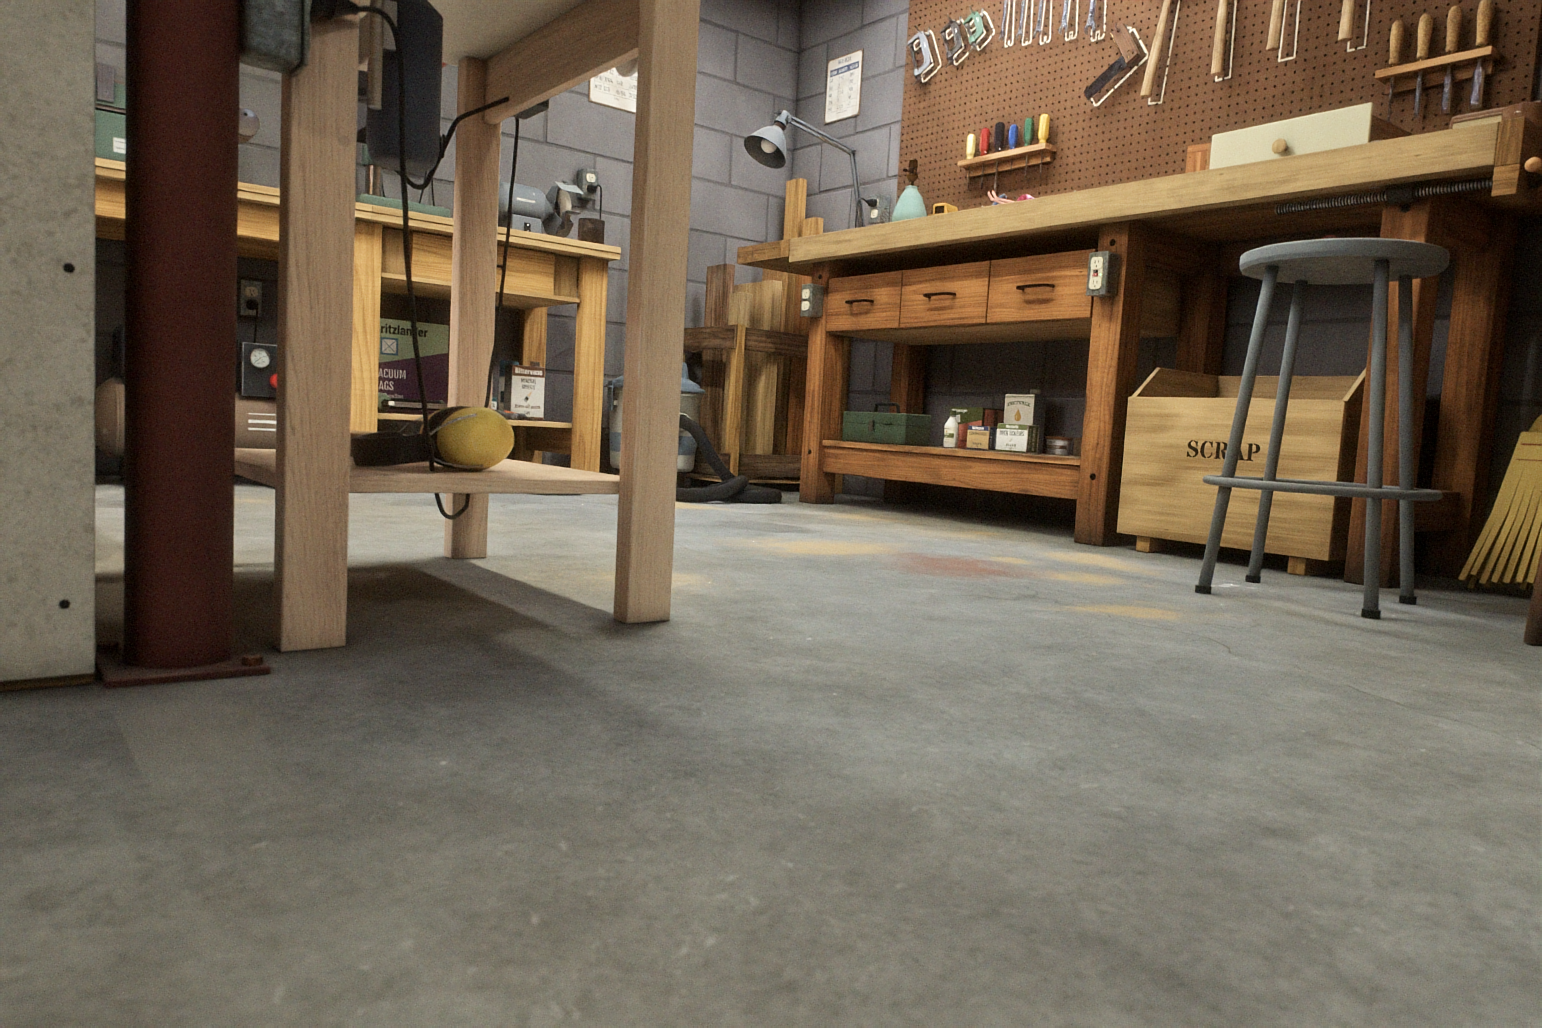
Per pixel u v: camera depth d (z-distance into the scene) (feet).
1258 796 2.599
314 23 3.343
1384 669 4.271
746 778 2.512
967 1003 1.573
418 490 3.829
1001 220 9.121
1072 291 8.895
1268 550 7.601
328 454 3.505
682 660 3.705
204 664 3.154
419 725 2.778
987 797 2.478
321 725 2.729
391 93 4.389
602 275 11.144
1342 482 6.673
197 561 3.108
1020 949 1.749
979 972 1.666
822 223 13.785
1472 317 7.707
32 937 1.605
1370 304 8.634
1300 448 7.414
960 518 10.804
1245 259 6.136
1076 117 10.778
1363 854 2.258
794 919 1.808
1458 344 7.780
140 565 3.065
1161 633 4.800
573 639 3.945
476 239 5.727
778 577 5.862
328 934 1.666
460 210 5.672
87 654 2.930
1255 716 3.387
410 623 4.061
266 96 10.487
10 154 2.711
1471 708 3.674
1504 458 7.894
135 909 1.710
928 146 12.422
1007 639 4.442
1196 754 2.926
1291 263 5.949
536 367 11.550
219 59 3.023
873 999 1.569
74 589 2.895
